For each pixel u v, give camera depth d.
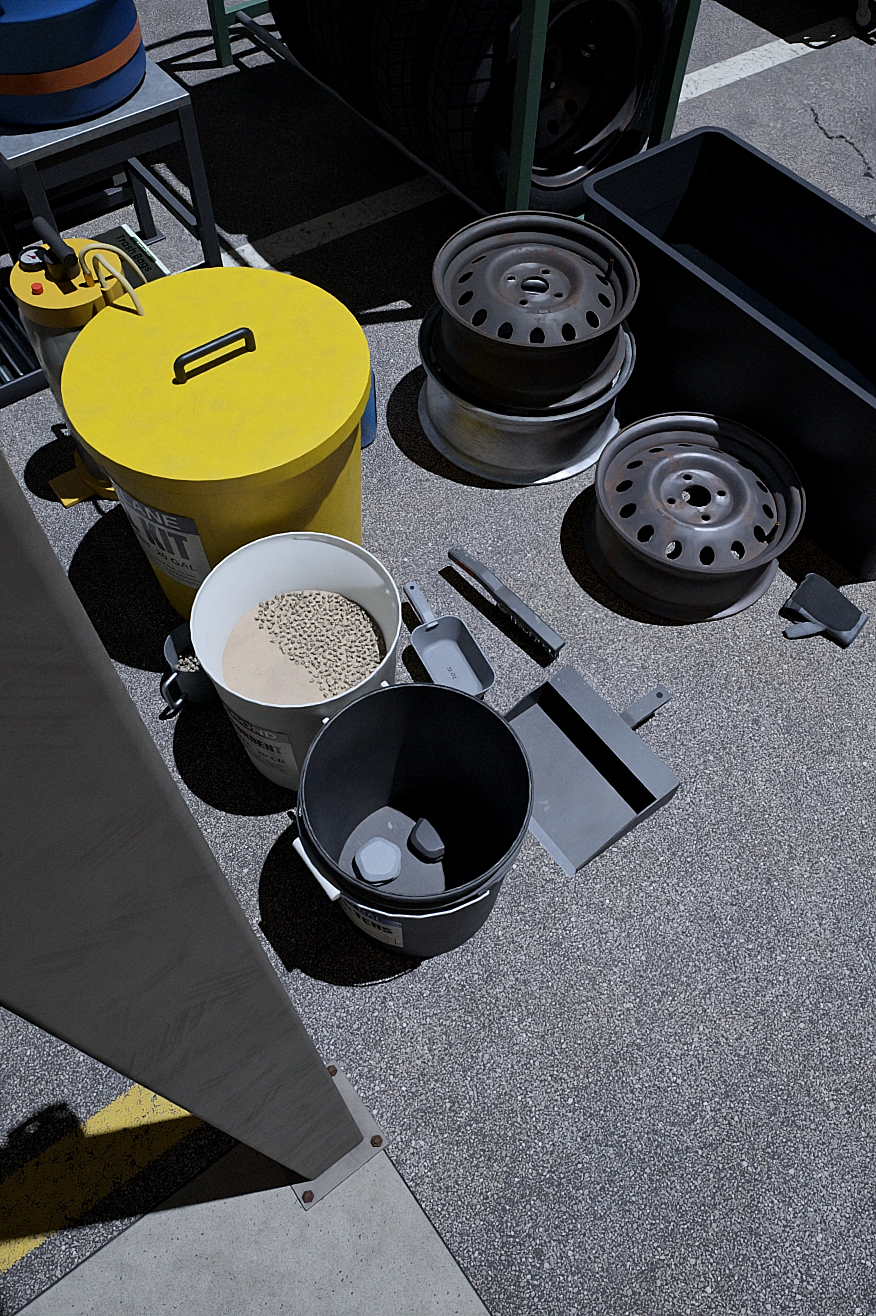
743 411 1.899
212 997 0.473
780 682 1.756
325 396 1.430
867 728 1.709
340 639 1.506
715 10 3.056
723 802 1.630
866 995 1.467
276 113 2.699
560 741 1.681
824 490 1.831
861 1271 1.278
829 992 1.469
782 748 1.685
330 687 1.463
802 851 1.587
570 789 1.634
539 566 1.884
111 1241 1.284
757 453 1.868
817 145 2.665
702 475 1.841
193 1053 0.522
